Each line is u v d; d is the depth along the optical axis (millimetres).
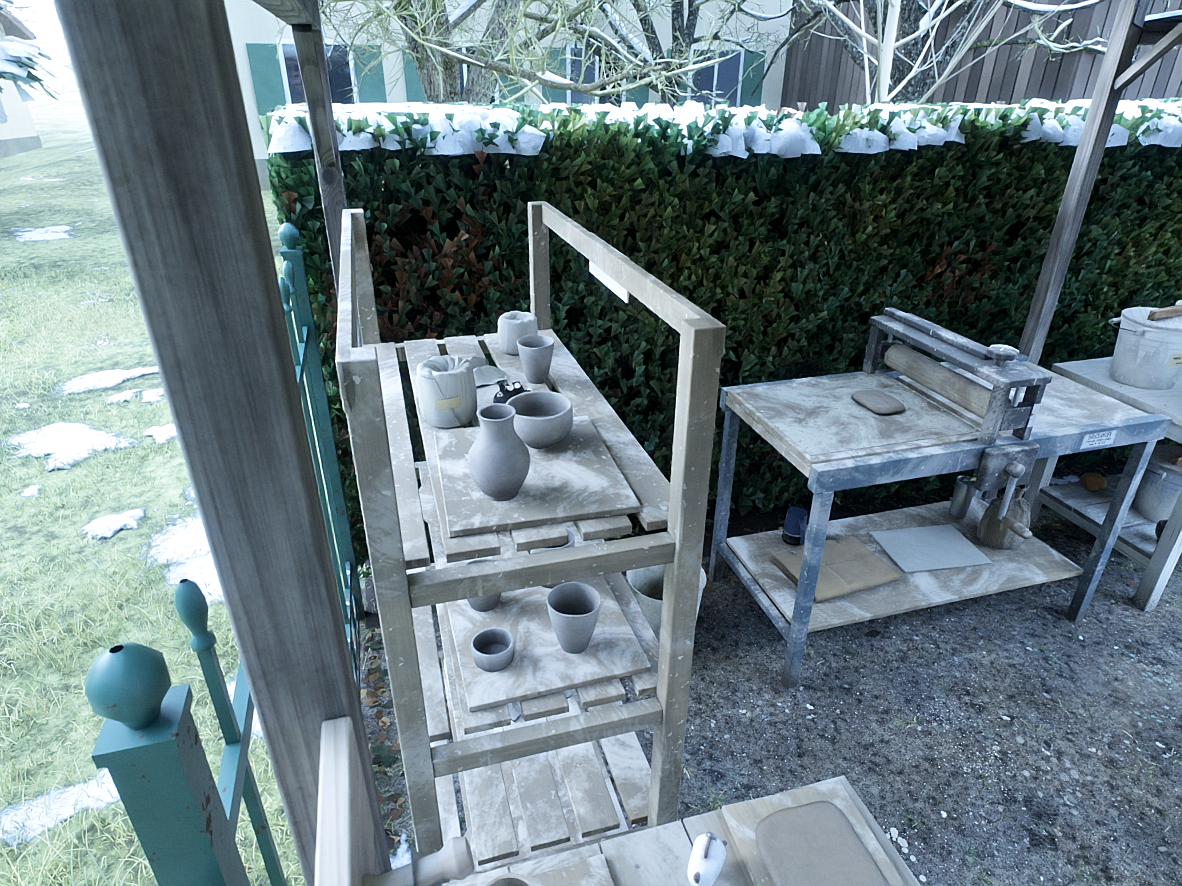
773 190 2519
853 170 2614
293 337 1852
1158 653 2564
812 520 2125
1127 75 2392
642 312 2545
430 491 1678
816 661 2521
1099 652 2567
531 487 1072
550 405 1221
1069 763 2155
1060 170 3071
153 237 347
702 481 958
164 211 343
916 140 2562
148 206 341
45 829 1946
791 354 2821
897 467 2094
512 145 2189
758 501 3113
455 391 1238
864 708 2337
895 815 2002
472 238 2285
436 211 2246
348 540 2535
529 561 958
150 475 3635
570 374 1499
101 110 320
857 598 2499
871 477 2083
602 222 2416
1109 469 3742
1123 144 2797
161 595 2755
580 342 2603
